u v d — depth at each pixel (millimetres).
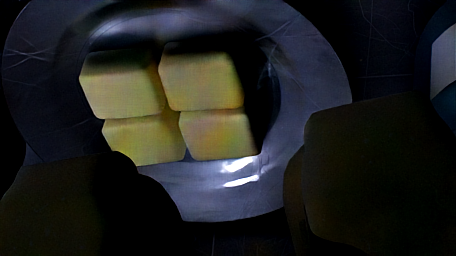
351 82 354
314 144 84
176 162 393
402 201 79
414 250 79
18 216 84
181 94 340
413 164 79
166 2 328
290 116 361
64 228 83
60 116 373
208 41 336
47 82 359
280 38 327
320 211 80
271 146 375
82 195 84
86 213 83
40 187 87
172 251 92
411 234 79
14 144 388
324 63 330
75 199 84
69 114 374
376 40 337
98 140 385
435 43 307
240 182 388
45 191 86
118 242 83
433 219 80
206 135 355
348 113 86
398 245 79
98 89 344
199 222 404
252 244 395
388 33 334
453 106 273
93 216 83
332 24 335
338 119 85
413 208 79
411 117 82
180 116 355
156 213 90
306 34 321
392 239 79
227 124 348
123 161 92
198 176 393
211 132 353
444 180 79
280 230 397
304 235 86
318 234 82
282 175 379
